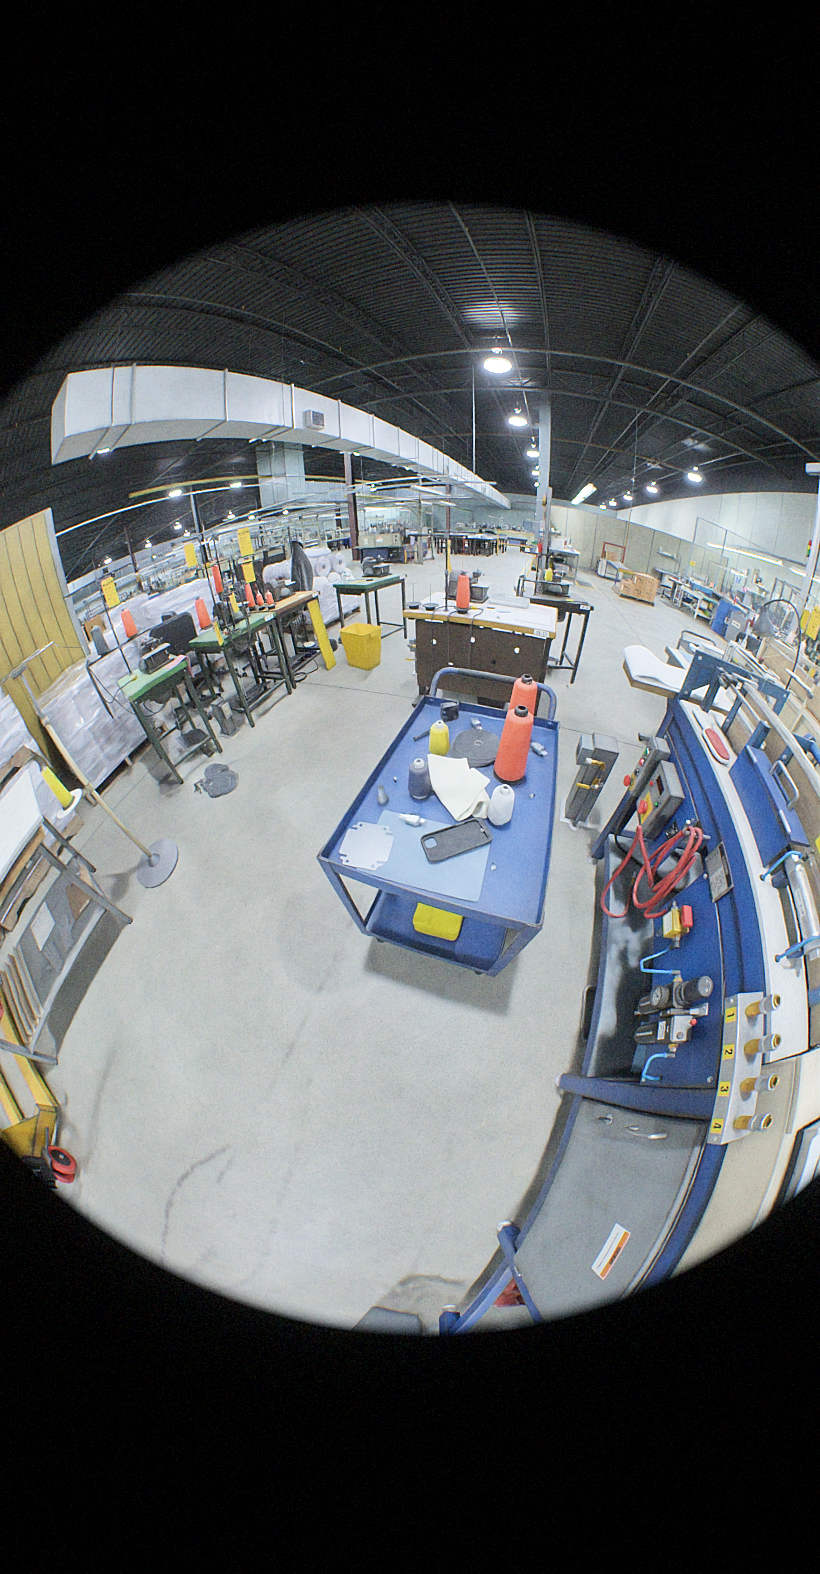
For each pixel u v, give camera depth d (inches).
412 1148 21.33
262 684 99.48
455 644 75.51
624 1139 9.57
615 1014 26.74
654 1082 12.17
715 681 24.78
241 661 131.28
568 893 50.23
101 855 52.03
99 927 38.64
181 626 72.42
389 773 35.73
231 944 42.88
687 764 26.39
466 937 39.97
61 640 60.80
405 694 99.52
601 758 49.88
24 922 30.33
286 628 152.01
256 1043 31.23
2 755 29.37
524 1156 19.06
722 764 21.01
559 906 48.60
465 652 75.97
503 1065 30.51
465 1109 25.88
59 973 22.69
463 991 39.40
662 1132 7.20
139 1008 29.75
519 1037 33.44
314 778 72.62
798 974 7.05
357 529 379.88
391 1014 36.91
